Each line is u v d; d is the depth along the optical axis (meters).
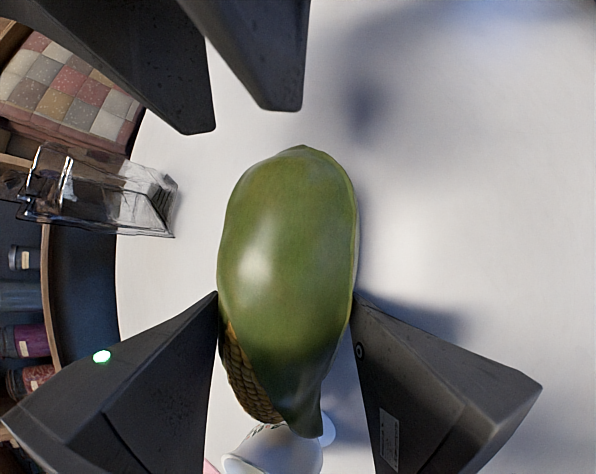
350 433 0.091
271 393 0.058
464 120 0.086
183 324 0.052
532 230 0.066
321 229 0.063
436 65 0.093
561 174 0.057
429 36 0.095
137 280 0.224
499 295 0.071
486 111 0.079
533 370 0.053
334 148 0.118
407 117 0.101
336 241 0.065
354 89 0.117
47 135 0.285
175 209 0.187
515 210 0.071
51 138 0.302
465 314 0.078
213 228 0.156
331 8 0.136
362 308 0.074
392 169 0.103
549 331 0.053
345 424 0.094
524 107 0.067
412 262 0.094
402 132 0.102
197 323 0.059
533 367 0.053
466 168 0.085
